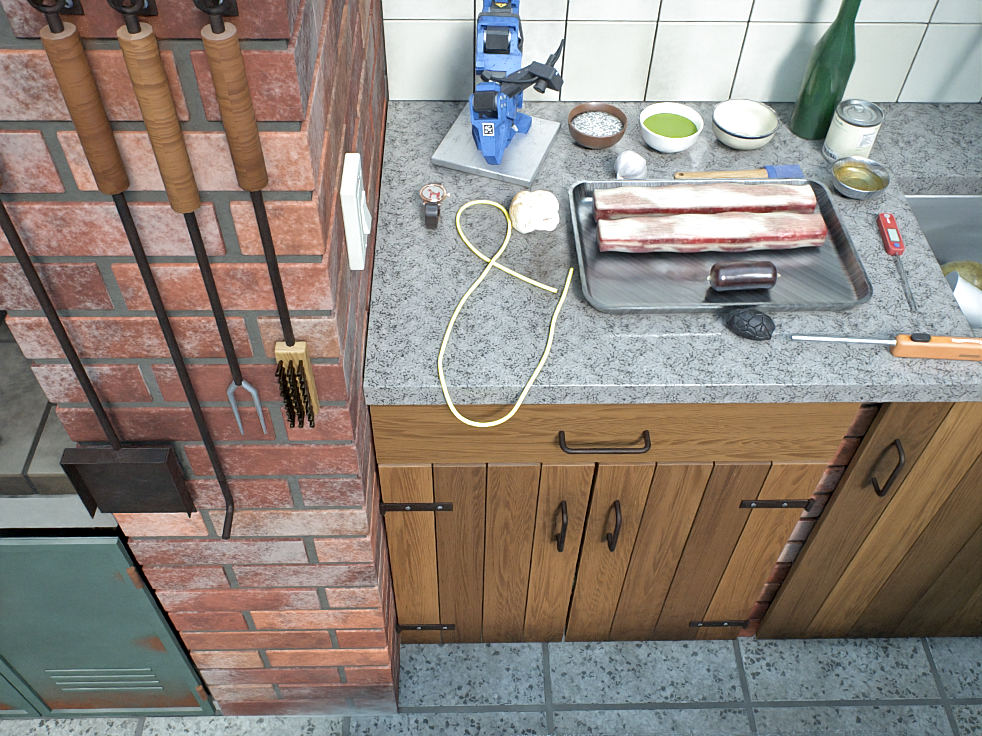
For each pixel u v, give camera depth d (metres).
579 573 1.611
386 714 1.799
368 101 1.295
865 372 1.215
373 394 1.195
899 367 1.222
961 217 1.562
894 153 1.534
